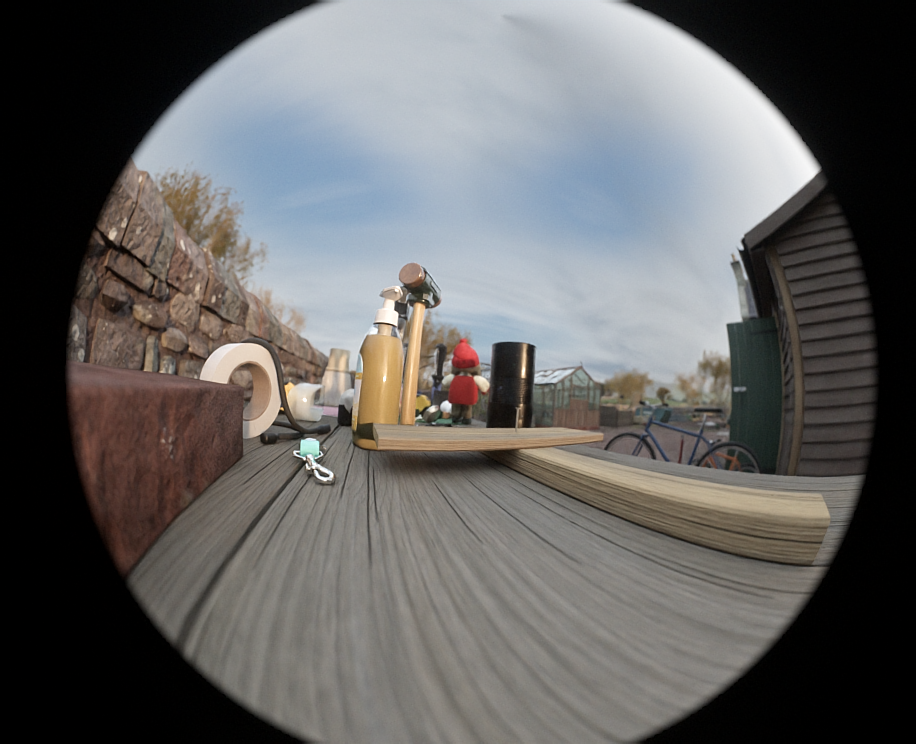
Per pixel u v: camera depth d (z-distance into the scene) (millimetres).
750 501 60
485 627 50
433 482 197
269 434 208
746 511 54
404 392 415
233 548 53
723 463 2476
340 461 214
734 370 1810
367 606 53
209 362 167
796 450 612
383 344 293
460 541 108
